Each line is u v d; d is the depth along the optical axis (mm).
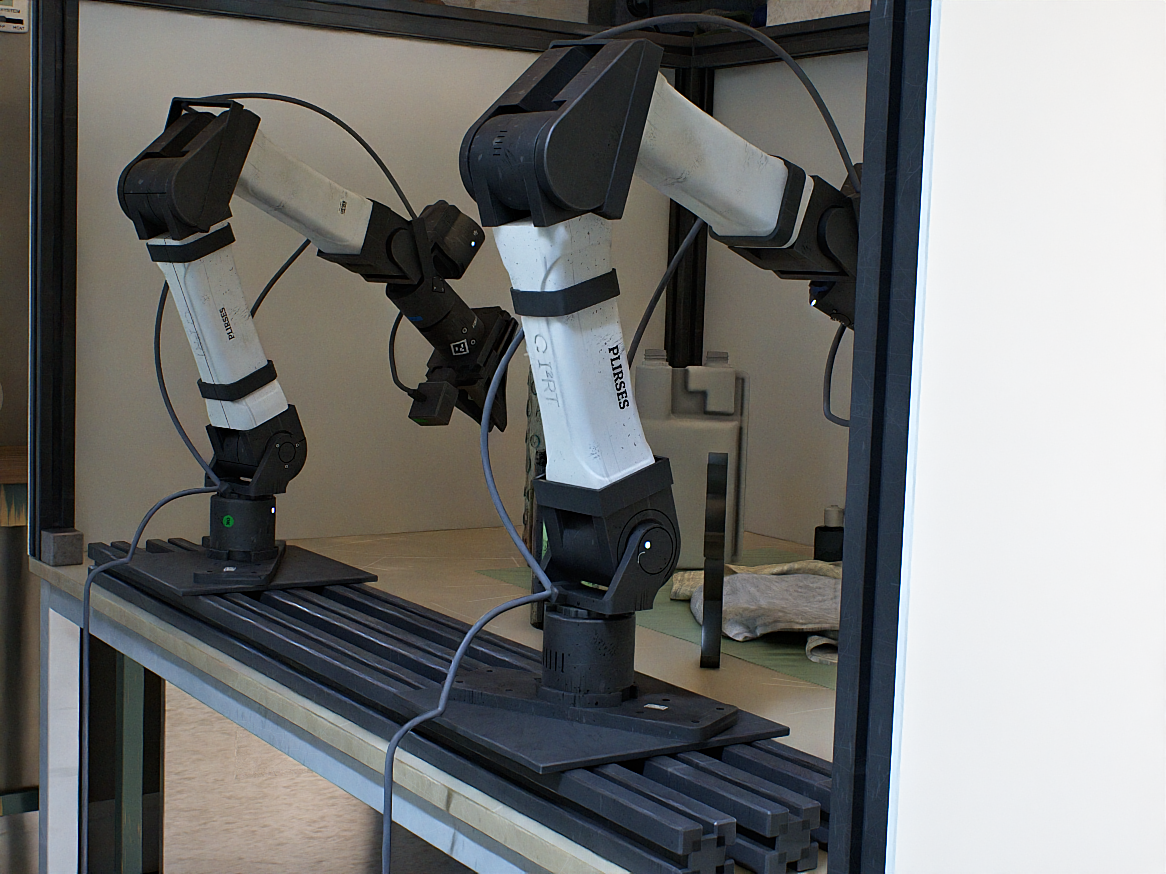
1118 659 862
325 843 2886
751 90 2304
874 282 790
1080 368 826
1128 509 855
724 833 962
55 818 1952
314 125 2092
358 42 2114
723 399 2001
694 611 1690
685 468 1990
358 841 2911
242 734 2817
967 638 801
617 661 1143
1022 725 828
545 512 1169
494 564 2001
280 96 1680
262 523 1648
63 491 1926
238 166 1575
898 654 782
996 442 799
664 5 3440
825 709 1380
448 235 1809
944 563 787
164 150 1586
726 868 965
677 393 2018
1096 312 828
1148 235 844
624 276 2367
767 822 981
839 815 818
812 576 1759
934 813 800
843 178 2157
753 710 1369
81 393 1966
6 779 2938
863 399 798
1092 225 820
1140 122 832
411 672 1284
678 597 1805
